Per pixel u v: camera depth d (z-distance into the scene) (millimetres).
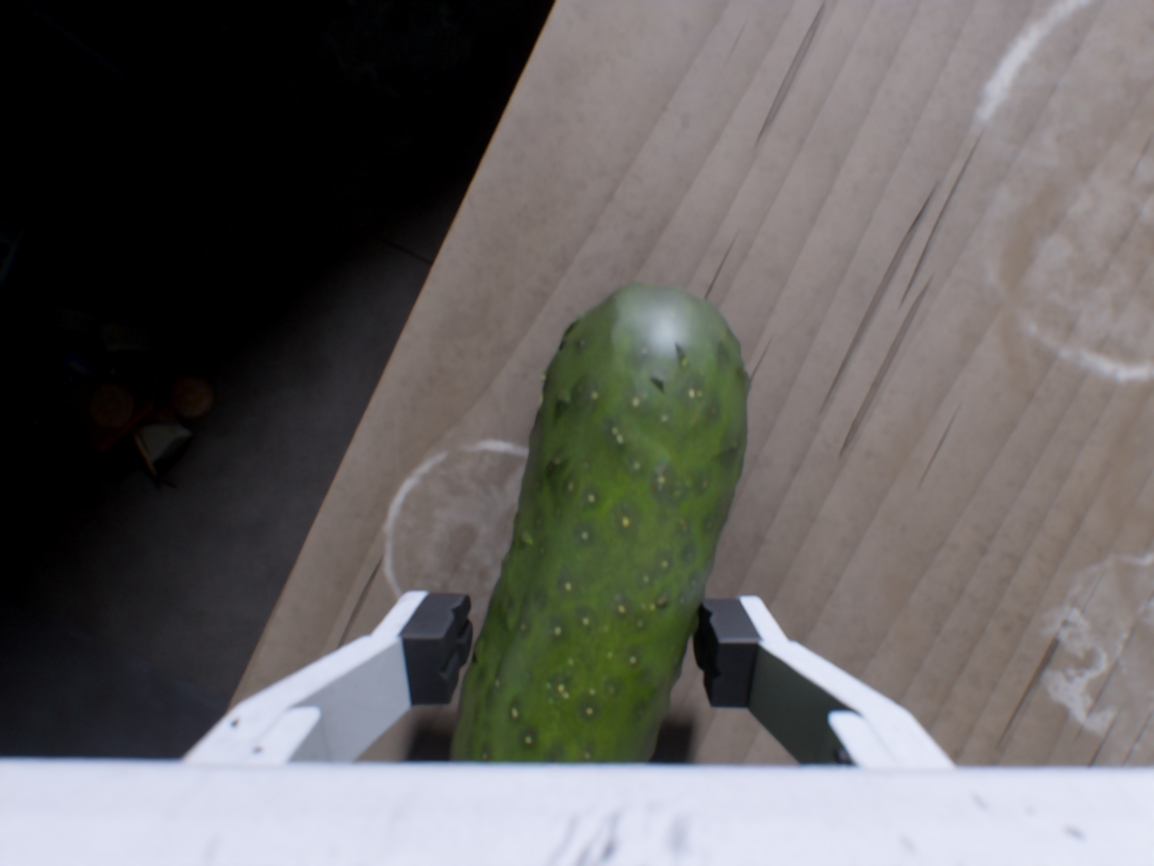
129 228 892
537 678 71
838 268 113
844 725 59
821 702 67
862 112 112
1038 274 114
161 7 874
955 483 116
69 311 843
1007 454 116
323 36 878
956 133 112
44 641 921
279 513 917
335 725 67
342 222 893
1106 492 116
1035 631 118
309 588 116
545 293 113
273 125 885
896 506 116
